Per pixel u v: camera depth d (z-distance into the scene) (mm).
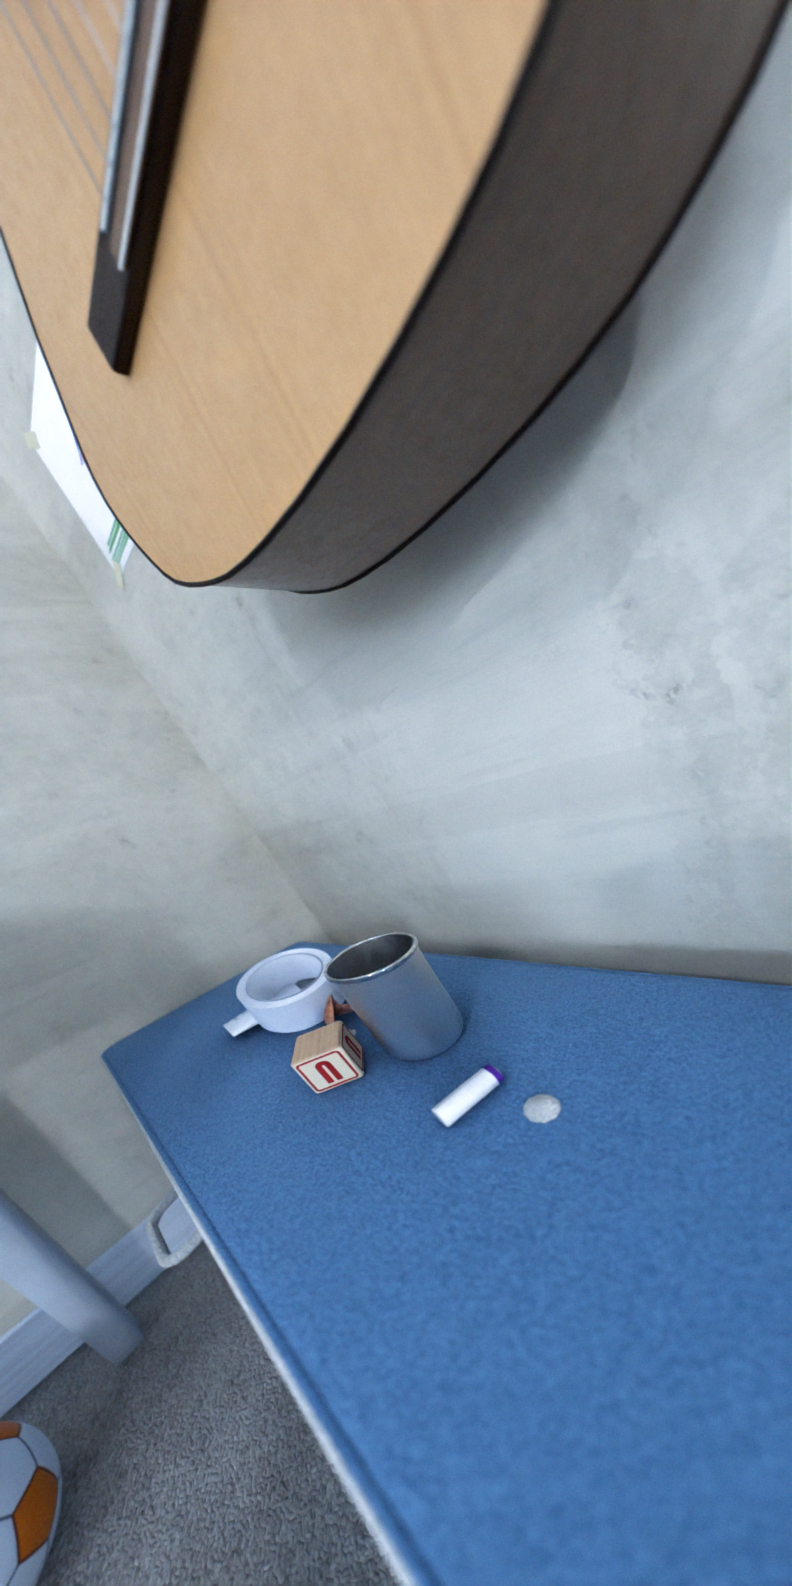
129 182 180
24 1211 530
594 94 124
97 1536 398
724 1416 131
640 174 145
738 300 201
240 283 183
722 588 257
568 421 257
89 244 219
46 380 498
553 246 151
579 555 289
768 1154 194
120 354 234
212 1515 387
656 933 412
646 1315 157
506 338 174
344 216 151
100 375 259
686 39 125
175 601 581
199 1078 429
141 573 592
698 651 279
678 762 321
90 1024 632
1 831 607
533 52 111
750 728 285
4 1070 572
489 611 344
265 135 153
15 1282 490
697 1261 167
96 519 586
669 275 209
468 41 116
